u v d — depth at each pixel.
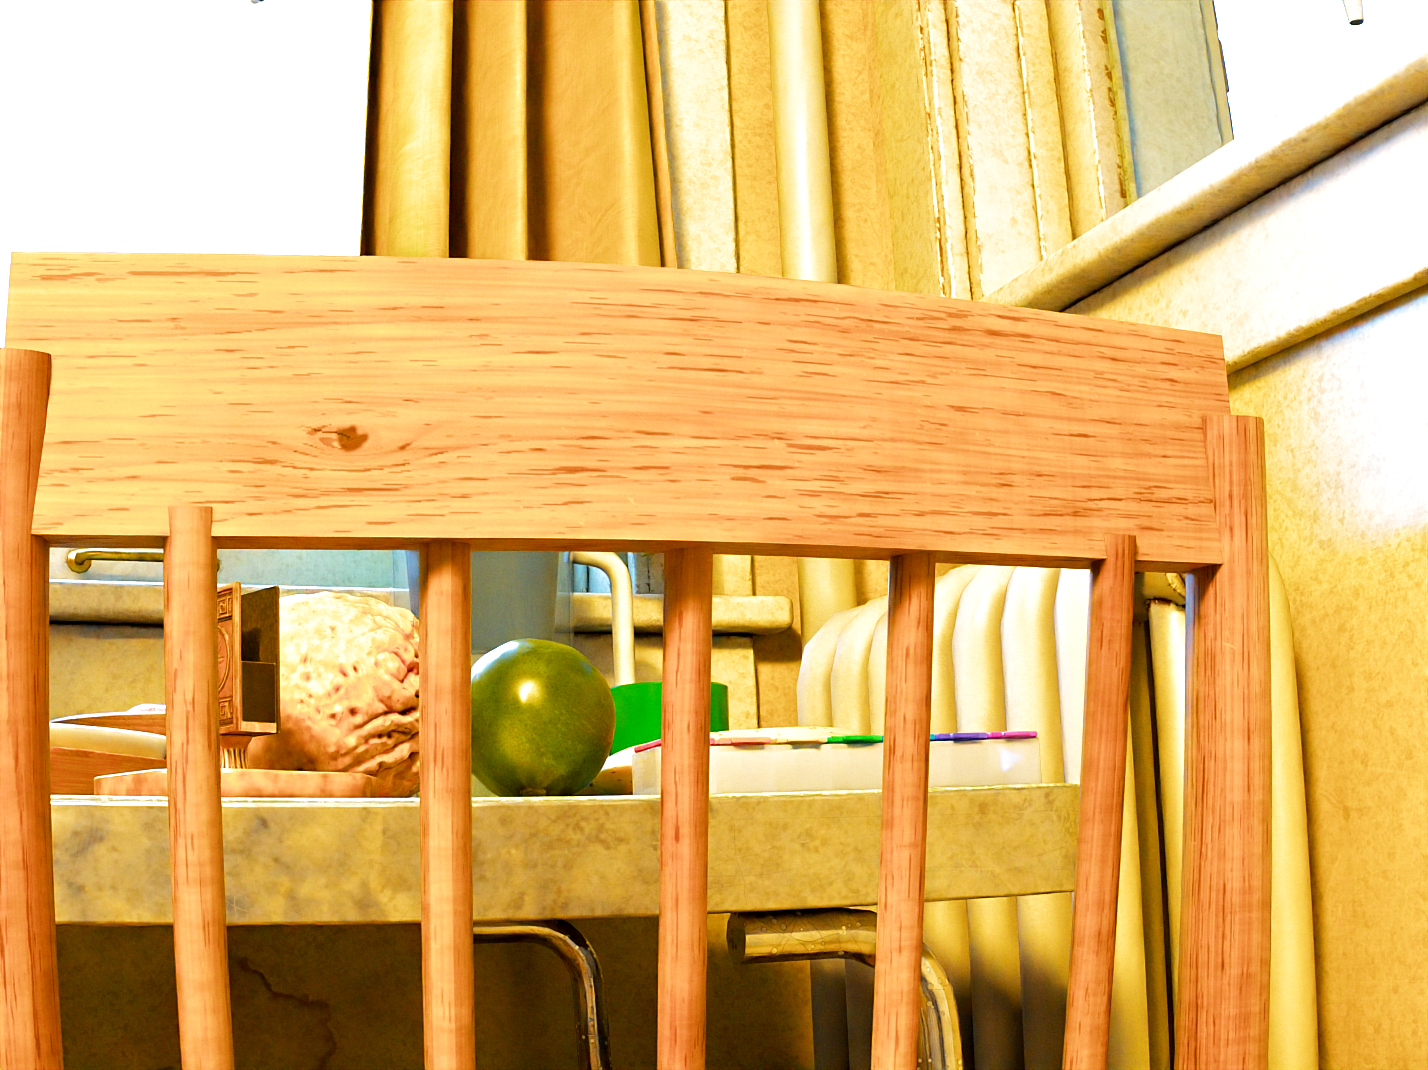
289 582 1.547
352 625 0.886
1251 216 1.154
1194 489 0.573
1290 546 1.138
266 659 0.786
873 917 0.842
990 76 1.580
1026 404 0.549
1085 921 0.546
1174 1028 1.014
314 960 1.396
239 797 0.720
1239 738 0.566
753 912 0.826
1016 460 0.543
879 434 0.523
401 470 0.475
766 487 0.505
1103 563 0.552
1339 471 1.094
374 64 1.549
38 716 0.446
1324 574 1.105
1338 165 1.071
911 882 0.522
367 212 1.521
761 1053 1.510
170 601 0.456
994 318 0.550
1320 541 1.109
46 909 0.443
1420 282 1.014
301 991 1.387
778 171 1.636
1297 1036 1.010
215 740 0.459
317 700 0.862
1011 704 1.075
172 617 0.455
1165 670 1.041
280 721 0.777
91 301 0.464
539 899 0.727
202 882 0.453
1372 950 1.039
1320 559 1.109
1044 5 1.613
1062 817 0.821
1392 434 1.048
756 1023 1.515
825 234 1.614
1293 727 1.052
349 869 0.702
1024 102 1.588
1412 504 1.030
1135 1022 0.973
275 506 0.465
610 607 1.493
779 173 1.635
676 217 1.621
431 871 0.476
